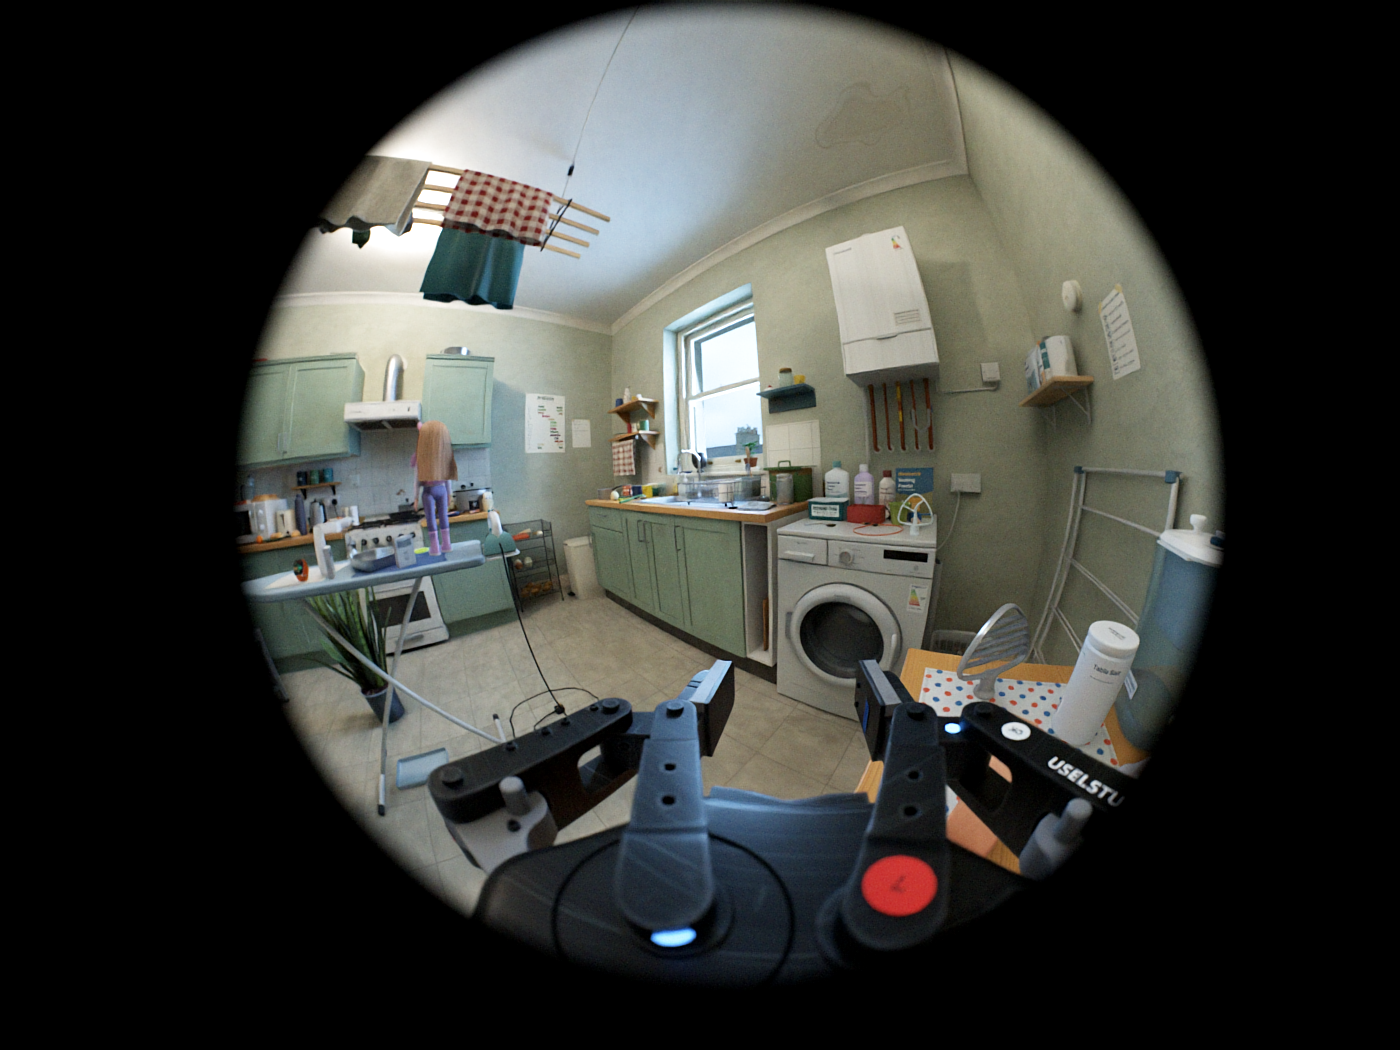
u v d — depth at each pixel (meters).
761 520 1.168
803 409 1.642
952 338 1.055
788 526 1.181
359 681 0.527
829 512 1.237
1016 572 0.964
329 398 0.782
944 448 1.171
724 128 0.756
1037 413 0.847
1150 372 0.177
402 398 1.416
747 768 0.807
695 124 0.721
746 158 0.962
